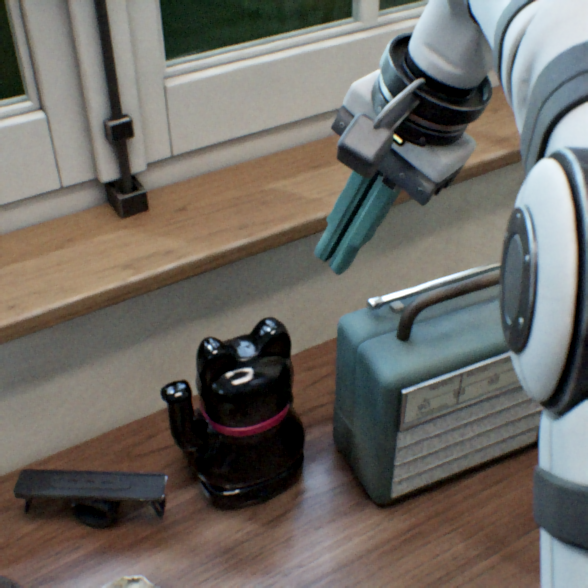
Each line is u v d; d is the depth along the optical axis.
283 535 0.777
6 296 0.743
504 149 0.943
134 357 0.863
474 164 0.924
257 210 0.848
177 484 0.823
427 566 0.751
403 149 0.521
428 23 0.472
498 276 0.731
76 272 0.769
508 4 0.312
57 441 0.870
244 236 0.813
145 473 0.769
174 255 0.789
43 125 0.776
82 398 0.856
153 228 0.824
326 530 0.781
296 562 0.755
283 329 0.735
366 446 0.767
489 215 1.047
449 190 0.980
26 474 0.770
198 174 0.906
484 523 0.786
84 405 0.863
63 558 0.759
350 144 0.451
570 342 0.205
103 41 0.735
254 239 0.813
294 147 0.948
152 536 0.776
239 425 0.741
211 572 0.747
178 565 0.753
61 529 0.783
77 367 0.830
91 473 0.770
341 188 0.880
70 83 0.767
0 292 0.747
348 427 0.799
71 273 0.768
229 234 0.816
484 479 0.826
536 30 0.272
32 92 0.766
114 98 0.769
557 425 0.219
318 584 0.738
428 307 0.759
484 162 0.930
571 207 0.202
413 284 1.042
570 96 0.245
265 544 0.769
